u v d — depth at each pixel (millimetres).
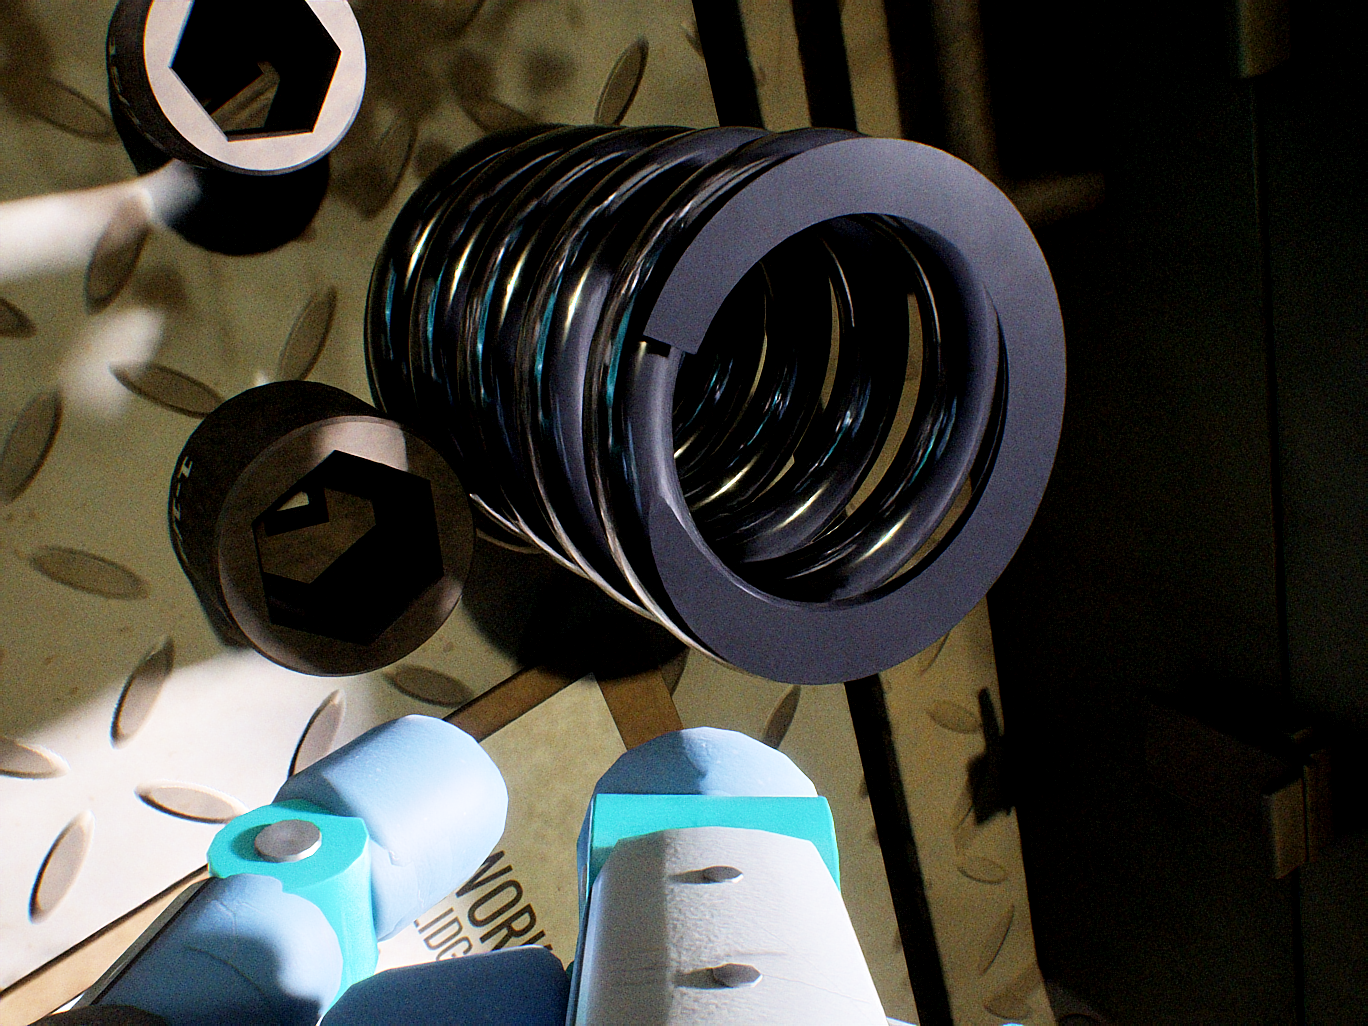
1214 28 279
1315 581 309
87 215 273
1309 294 283
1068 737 410
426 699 335
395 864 123
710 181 212
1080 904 437
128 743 302
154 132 245
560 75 314
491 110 309
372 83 294
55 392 278
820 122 352
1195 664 352
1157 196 307
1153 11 290
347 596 282
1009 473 246
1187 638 351
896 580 243
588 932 72
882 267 269
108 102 270
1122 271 324
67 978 304
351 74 244
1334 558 302
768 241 210
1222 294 302
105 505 288
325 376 304
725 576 221
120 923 308
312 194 294
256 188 288
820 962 62
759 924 66
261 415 262
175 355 288
